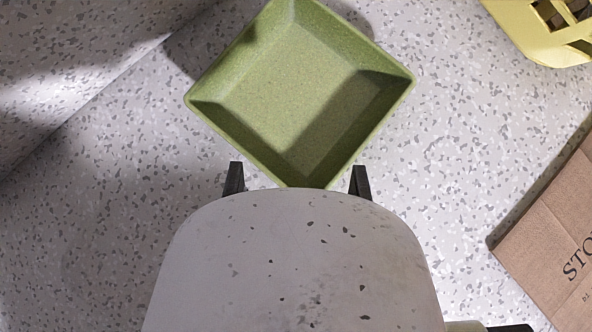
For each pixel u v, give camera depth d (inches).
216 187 7.30
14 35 4.60
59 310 7.21
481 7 7.41
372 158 7.24
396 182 7.18
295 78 7.20
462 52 7.34
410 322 2.48
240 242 2.89
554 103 7.18
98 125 7.50
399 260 2.95
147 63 7.57
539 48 6.48
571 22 5.21
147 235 7.28
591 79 7.19
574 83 7.20
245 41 6.85
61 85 6.38
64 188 7.42
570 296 6.68
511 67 7.28
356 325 2.31
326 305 2.40
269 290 2.49
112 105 7.53
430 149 7.21
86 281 7.24
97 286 7.23
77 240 7.32
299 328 2.25
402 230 3.35
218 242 2.96
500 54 7.31
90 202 7.38
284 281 2.55
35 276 7.29
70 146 7.49
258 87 7.22
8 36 4.53
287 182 6.55
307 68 7.21
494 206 7.06
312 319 2.31
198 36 7.58
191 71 7.52
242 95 7.22
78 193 7.40
